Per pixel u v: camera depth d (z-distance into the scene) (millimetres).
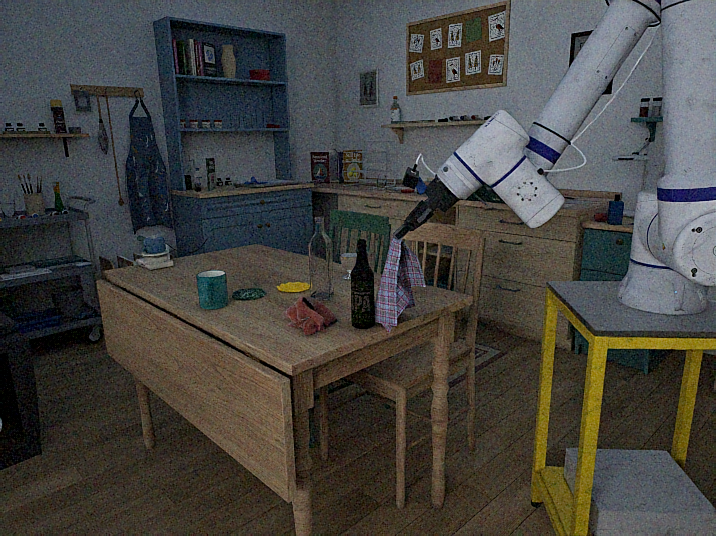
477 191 3062
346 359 1285
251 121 4105
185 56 3569
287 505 1739
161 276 1817
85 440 2143
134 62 3446
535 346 3002
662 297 1237
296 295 1566
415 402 2397
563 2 3076
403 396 1616
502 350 2941
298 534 1282
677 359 2794
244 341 1218
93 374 2752
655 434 2106
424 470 1907
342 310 1422
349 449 2045
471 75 3601
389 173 4353
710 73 976
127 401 2458
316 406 2378
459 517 1669
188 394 1455
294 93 4361
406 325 1333
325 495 1784
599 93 1177
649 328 1153
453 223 3774
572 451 1587
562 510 1481
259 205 3793
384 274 1240
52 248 3296
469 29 3543
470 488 1805
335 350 1169
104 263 3408
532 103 3332
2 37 2938
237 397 1233
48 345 3160
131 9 3378
